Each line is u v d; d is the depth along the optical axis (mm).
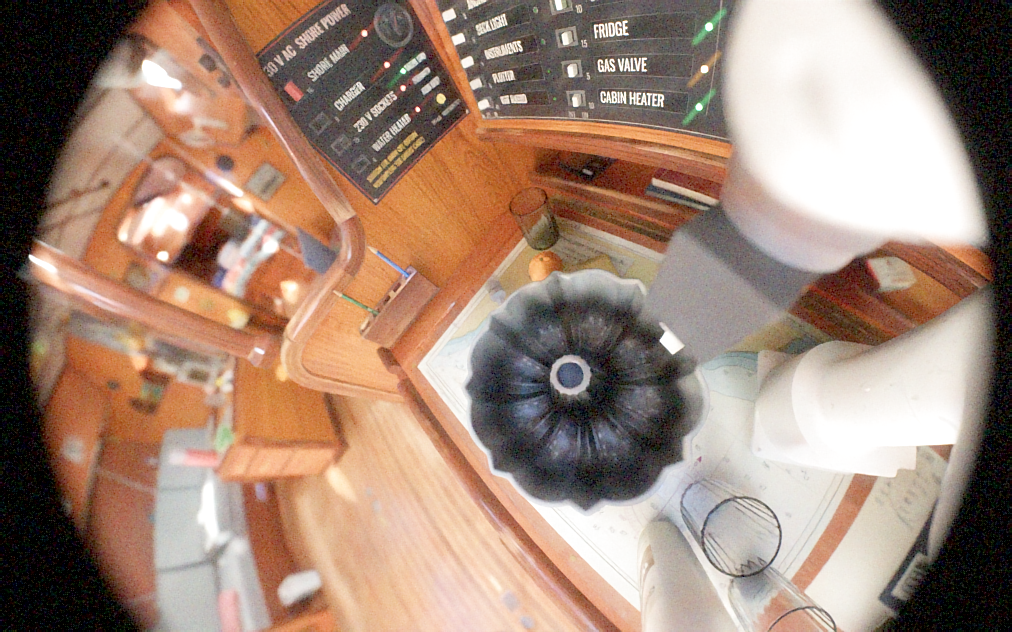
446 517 1105
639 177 435
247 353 307
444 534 1071
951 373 51
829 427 144
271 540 1312
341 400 1752
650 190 401
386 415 1512
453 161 402
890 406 87
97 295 136
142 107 493
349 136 277
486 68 275
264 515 1423
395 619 948
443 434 372
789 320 251
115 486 943
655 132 213
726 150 177
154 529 1026
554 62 216
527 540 269
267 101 191
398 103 293
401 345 505
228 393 1194
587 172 478
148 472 1257
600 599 218
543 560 250
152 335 963
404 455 1342
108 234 818
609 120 234
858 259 227
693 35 124
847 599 109
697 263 102
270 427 1120
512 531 270
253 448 1008
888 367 92
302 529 1418
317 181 275
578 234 437
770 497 195
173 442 1500
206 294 1505
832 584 125
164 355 1324
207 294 1511
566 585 229
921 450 124
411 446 1348
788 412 176
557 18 174
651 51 153
